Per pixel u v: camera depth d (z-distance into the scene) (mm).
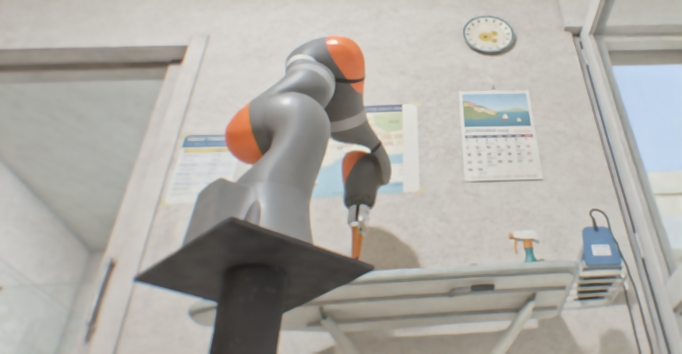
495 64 2575
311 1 2765
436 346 1791
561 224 2082
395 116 2348
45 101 3436
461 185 2159
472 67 2554
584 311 1888
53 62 2572
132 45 2497
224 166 2152
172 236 1968
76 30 2549
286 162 1266
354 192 1810
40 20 2575
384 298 1570
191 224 1164
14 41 2471
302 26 2652
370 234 2013
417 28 2693
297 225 1188
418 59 2565
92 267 4797
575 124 2382
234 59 2496
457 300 1638
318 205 2073
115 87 3398
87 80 2620
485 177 2182
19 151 3773
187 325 1786
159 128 2342
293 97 1377
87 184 4121
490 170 2203
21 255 4009
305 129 1326
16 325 3520
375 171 1846
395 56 2568
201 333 1774
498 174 2193
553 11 2831
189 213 2025
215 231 1025
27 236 4073
